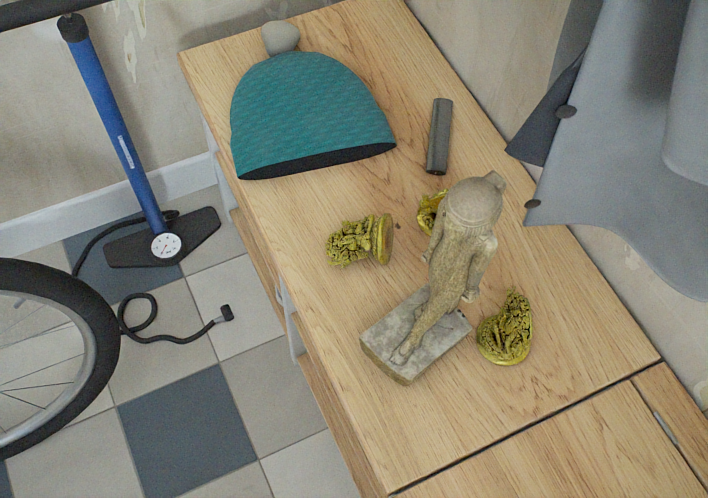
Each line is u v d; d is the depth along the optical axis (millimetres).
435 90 1029
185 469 1210
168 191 1451
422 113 1007
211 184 1497
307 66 1001
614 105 606
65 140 1225
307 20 1092
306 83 986
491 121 1033
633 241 757
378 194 936
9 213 1313
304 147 928
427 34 1086
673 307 801
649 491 757
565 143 651
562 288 875
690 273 692
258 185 938
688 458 777
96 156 1291
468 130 994
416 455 769
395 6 1113
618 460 773
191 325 1342
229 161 956
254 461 1222
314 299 858
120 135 1129
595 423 792
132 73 1169
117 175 1359
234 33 1196
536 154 675
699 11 399
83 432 1237
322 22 1091
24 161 1223
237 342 1327
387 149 958
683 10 518
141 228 1443
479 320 850
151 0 1069
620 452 777
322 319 845
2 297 1359
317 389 1235
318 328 839
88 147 1264
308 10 1228
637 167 689
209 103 1005
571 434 785
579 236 929
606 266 896
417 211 925
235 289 1381
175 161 1401
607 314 859
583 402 805
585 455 774
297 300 857
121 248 1406
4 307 1349
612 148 664
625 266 858
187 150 1390
